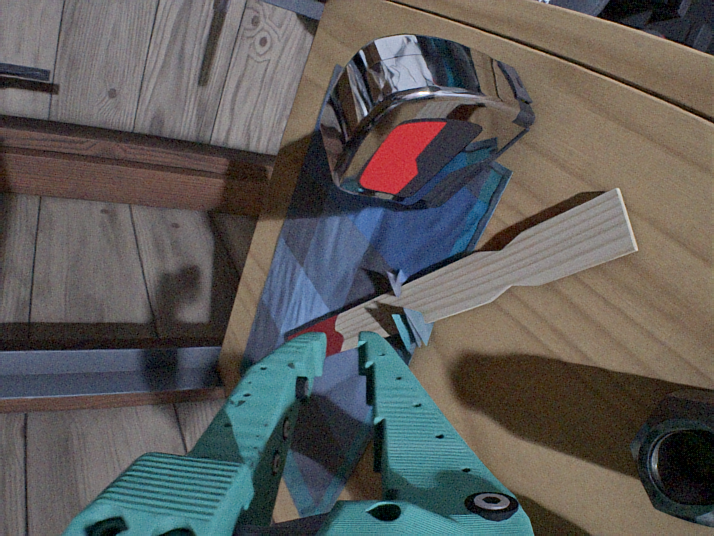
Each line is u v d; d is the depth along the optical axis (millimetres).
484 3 255
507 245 234
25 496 465
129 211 1036
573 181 210
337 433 362
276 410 100
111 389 514
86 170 973
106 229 945
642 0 946
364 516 62
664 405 152
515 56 238
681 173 170
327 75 399
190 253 983
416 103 196
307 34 1144
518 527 67
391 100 194
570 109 211
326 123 238
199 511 62
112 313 752
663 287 175
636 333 183
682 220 169
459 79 202
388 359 116
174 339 628
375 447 101
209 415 655
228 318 850
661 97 177
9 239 804
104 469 528
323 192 394
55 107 980
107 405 597
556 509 208
